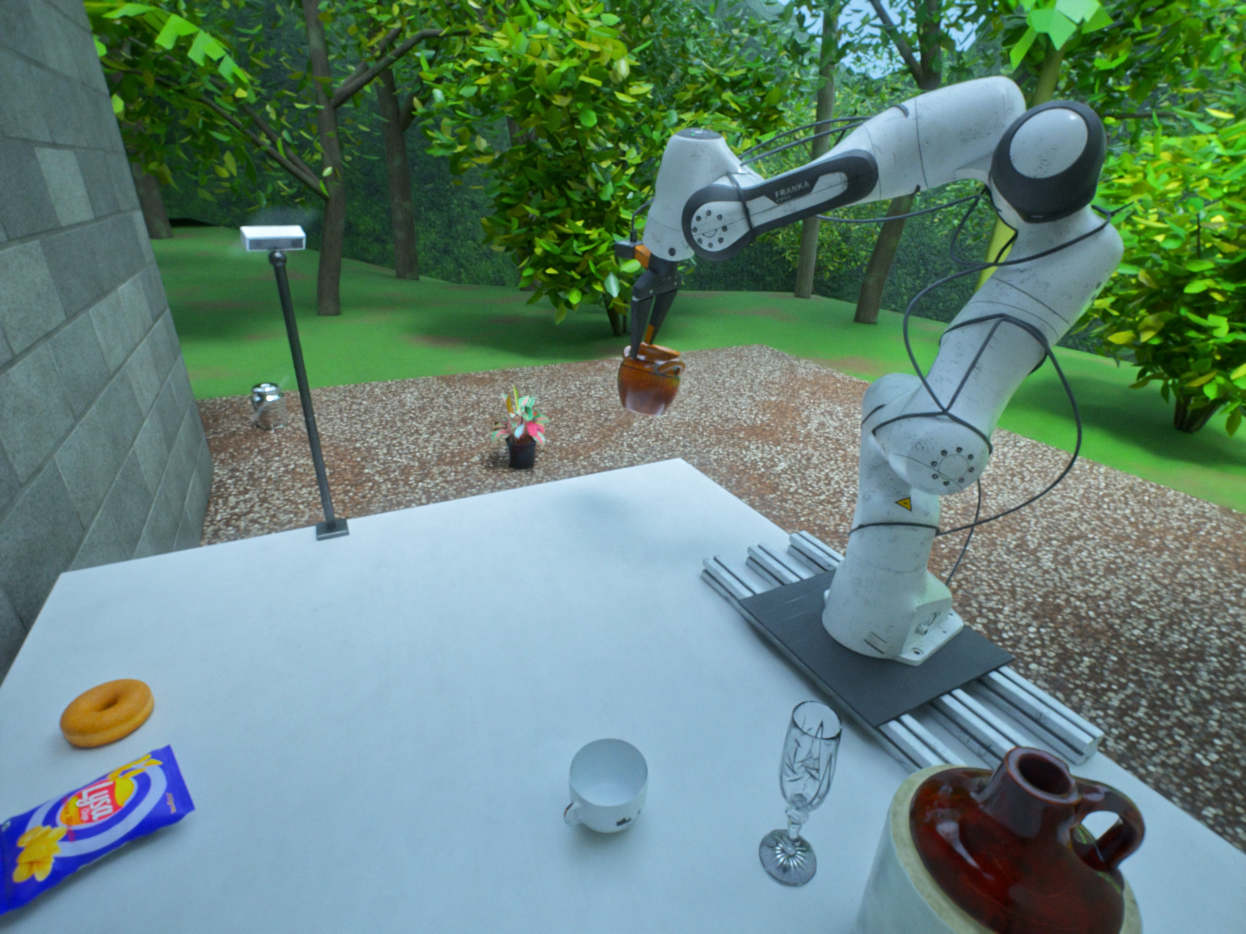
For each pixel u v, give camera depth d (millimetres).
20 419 1206
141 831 650
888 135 761
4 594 1037
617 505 1406
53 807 656
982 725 802
